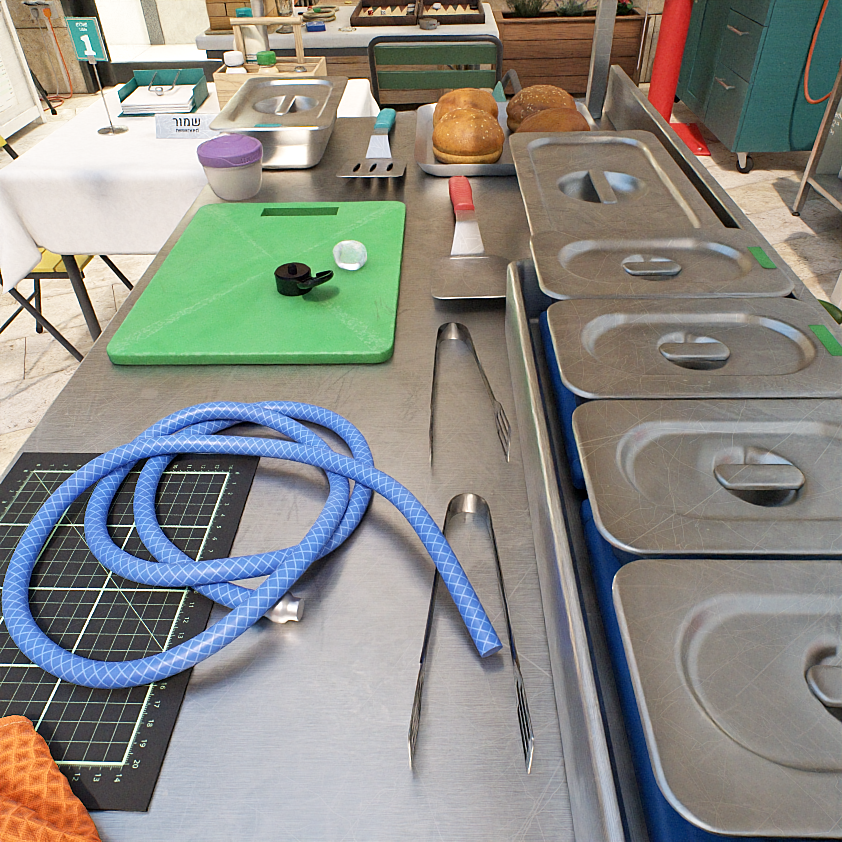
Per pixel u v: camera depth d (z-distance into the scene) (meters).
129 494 0.474
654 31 4.472
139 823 0.314
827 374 0.401
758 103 3.116
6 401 2.067
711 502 0.334
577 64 4.287
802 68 3.024
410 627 0.390
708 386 0.395
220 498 0.469
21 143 3.974
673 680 0.256
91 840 0.287
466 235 0.751
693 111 3.735
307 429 0.505
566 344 0.432
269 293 0.669
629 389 0.394
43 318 1.821
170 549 0.418
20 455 0.512
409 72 2.228
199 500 0.468
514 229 0.797
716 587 0.288
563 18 4.133
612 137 0.842
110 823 0.315
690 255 0.536
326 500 0.468
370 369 0.587
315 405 0.550
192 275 0.702
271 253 0.736
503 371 0.580
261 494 0.474
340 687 0.363
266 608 0.373
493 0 4.385
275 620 0.386
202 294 0.670
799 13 2.895
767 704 0.255
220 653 0.380
